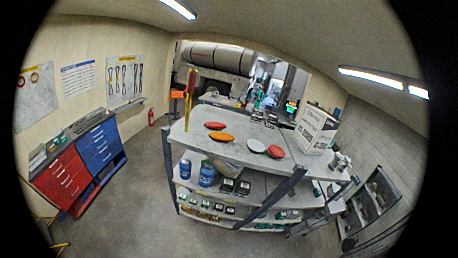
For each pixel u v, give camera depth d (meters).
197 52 4.044
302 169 0.484
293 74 6.091
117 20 0.656
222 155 0.520
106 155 1.024
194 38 2.150
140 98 1.995
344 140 1.854
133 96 1.837
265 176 0.938
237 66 3.925
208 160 0.906
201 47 3.945
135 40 1.276
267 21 0.938
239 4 0.716
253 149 0.556
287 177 0.536
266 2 0.550
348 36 0.303
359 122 1.355
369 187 0.549
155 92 2.559
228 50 3.691
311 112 0.666
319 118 0.585
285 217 0.831
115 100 1.400
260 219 0.874
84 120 0.738
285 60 2.020
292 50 1.619
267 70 14.621
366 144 1.034
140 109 2.196
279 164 0.537
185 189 1.043
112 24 0.624
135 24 1.042
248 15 0.930
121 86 1.441
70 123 0.543
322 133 0.578
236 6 0.771
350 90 1.469
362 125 1.241
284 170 0.502
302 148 0.713
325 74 1.838
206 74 4.264
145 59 1.779
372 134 0.876
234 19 1.145
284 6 0.504
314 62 1.580
